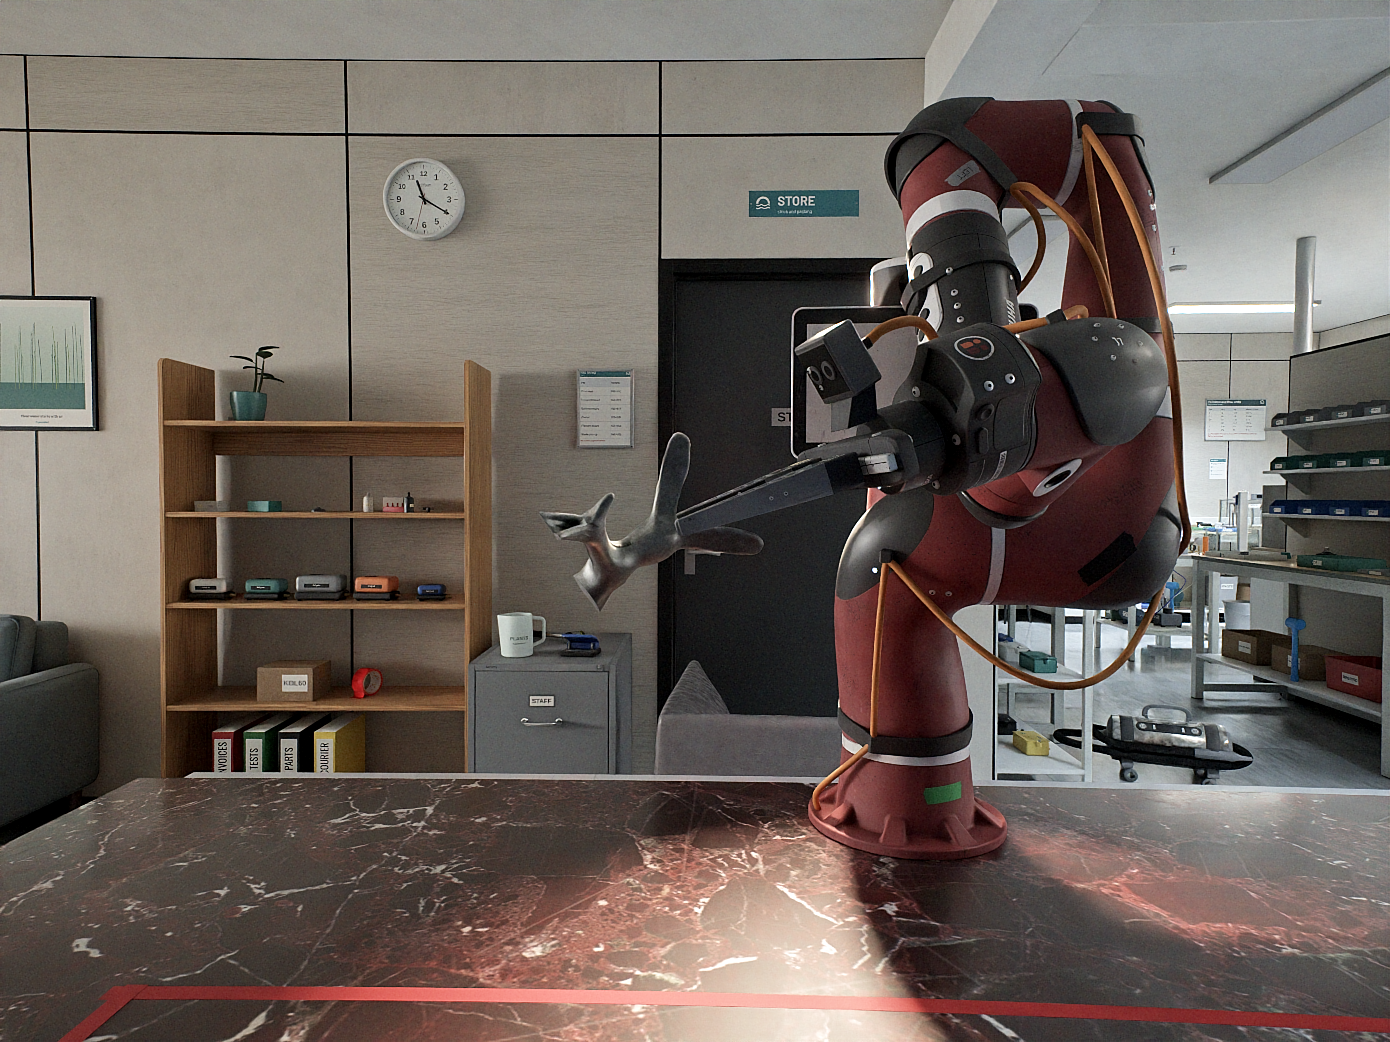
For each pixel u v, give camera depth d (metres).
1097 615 7.067
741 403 3.399
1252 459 8.879
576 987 0.631
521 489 3.345
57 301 3.346
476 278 3.328
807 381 0.921
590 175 3.311
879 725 0.894
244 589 3.373
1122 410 0.551
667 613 3.338
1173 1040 0.578
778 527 3.408
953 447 0.536
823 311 0.918
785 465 3.402
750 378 3.396
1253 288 6.963
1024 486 0.639
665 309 3.309
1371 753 4.261
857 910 0.747
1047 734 4.514
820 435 0.921
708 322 3.393
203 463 3.265
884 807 0.890
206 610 3.289
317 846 0.881
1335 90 3.593
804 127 3.293
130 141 3.338
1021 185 0.828
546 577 3.352
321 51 3.263
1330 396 5.063
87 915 0.744
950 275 0.776
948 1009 0.607
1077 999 0.622
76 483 3.374
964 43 2.787
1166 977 0.652
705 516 0.492
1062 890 0.789
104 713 3.394
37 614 3.389
